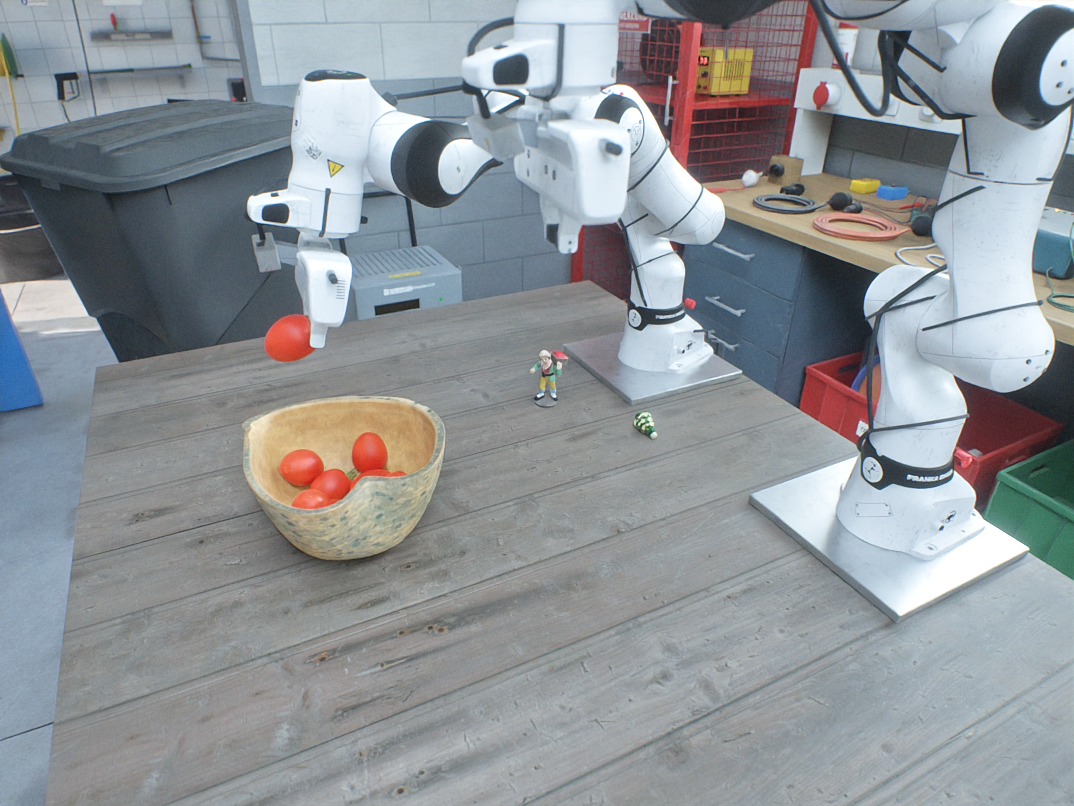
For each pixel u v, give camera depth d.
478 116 0.617
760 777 0.718
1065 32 0.608
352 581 0.966
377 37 2.566
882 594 0.924
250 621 0.901
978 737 0.755
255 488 0.905
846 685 0.817
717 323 2.399
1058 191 1.925
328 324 0.797
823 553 0.995
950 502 0.984
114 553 1.011
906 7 0.605
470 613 0.916
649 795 0.702
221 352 1.604
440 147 0.777
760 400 1.415
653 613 0.917
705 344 1.594
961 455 0.980
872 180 2.330
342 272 0.786
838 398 2.130
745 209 2.123
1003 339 0.782
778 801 0.696
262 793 0.701
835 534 1.030
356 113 0.770
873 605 0.928
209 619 0.903
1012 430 2.029
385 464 1.107
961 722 0.772
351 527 0.916
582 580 0.970
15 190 5.513
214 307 1.749
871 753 0.741
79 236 1.714
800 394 2.290
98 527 1.061
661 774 0.722
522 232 3.220
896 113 2.104
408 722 0.774
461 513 1.097
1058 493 1.943
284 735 0.759
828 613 0.916
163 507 1.106
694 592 0.950
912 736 0.758
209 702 0.794
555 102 0.990
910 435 0.928
